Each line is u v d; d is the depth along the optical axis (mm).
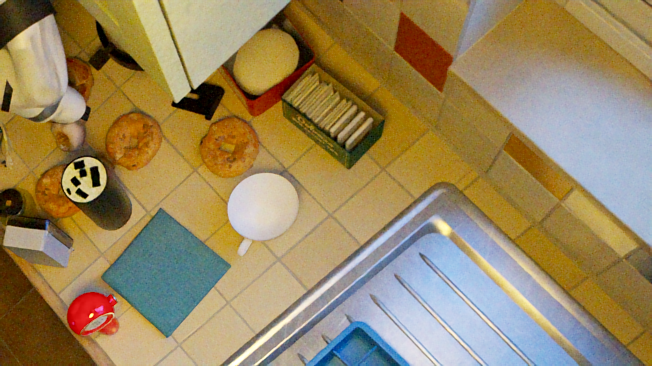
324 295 1136
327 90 1114
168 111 1240
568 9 900
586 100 888
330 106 1112
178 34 596
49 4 923
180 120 1232
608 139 878
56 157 1290
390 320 1111
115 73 1275
